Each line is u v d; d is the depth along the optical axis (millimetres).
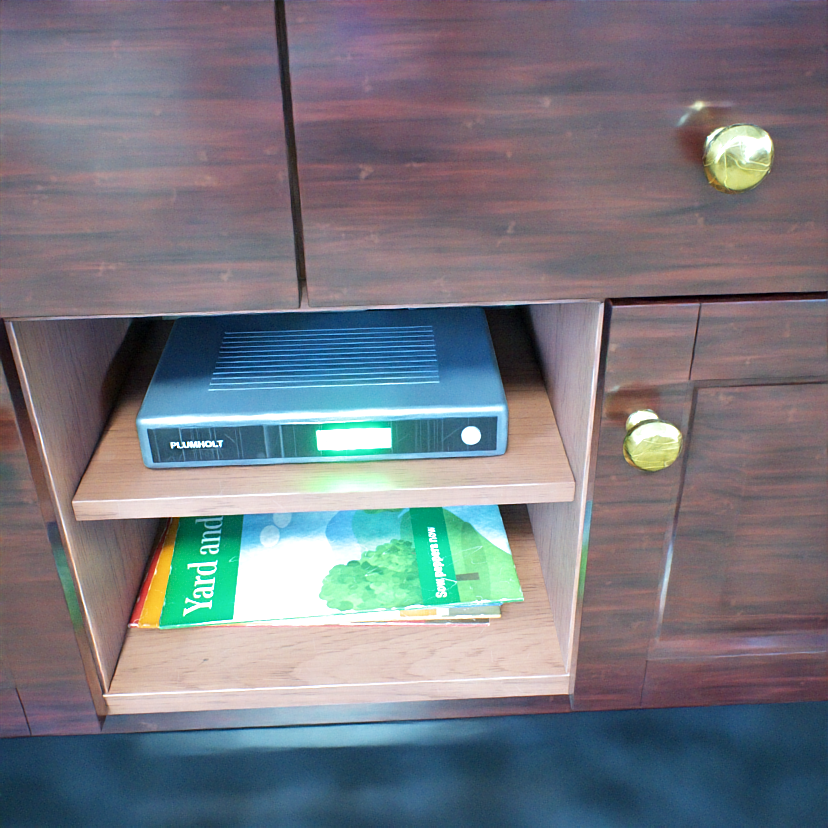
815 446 586
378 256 508
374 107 468
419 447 650
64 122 465
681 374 554
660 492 597
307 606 751
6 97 458
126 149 473
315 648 733
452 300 523
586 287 523
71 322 646
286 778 715
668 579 645
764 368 555
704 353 548
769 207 504
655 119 477
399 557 800
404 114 470
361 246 505
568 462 661
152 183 482
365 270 512
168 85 458
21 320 542
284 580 778
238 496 634
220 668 717
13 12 439
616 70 464
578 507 637
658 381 556
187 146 474
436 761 726
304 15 445
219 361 695
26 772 723
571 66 462
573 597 669
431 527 834
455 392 654
